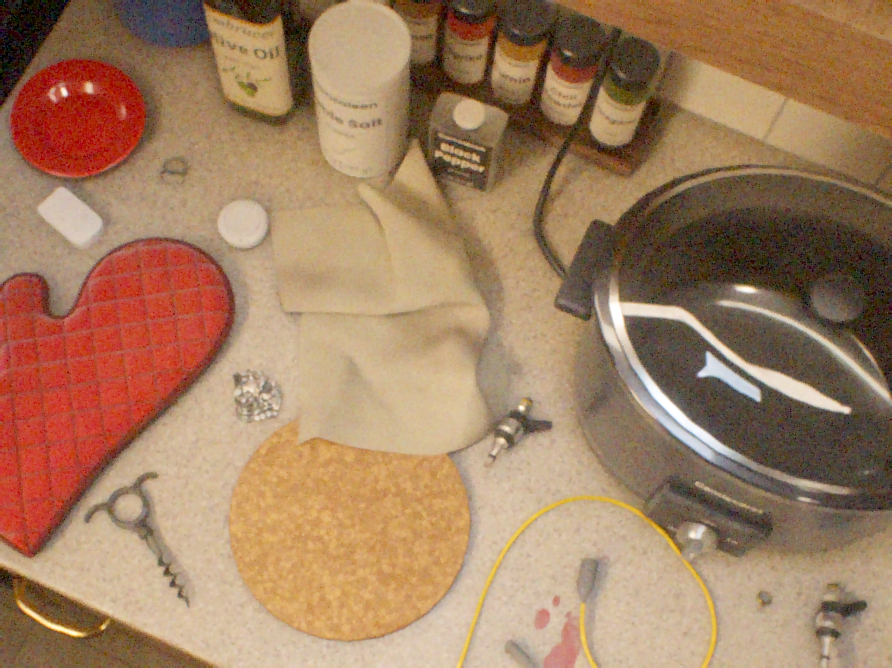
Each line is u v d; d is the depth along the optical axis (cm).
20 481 93.2
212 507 95.9
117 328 96.8
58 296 100.3
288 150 104.7
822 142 103.1
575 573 95.5
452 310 100.5
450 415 96.1
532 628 94.2
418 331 100.1
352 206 103.3
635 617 94.7
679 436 79.7
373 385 98.9
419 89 106.4
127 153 102.2
